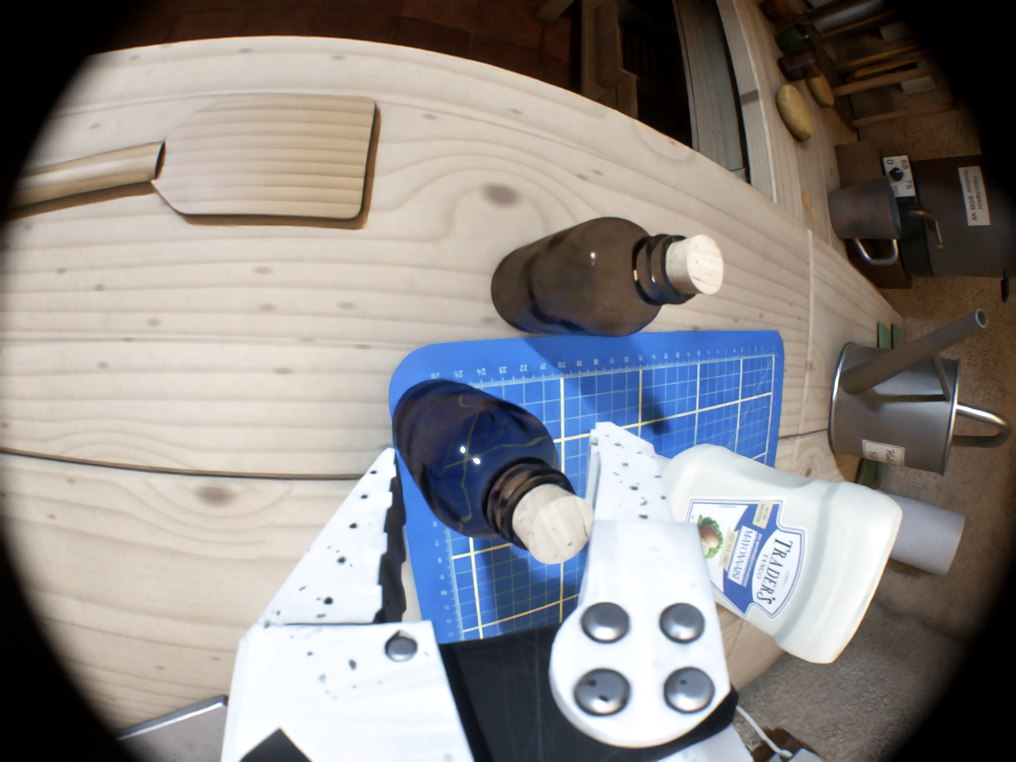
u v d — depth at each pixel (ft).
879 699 0.933
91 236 0.299
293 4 2.216
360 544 0.222
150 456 0.383
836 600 0.294
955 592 1.177
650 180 0.673
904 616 1.477
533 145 0.568
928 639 1.155
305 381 0.477
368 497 0.269
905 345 0.701
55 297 0.279
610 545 0.178
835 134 1.541
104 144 0.275
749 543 0.431
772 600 0.381
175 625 0.395
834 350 1.122
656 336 0.697
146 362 0.372
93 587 0.320
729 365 0.804
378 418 0.525
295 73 0.396
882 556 0.288
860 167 1.382
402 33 2.773
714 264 0.300
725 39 1.318
